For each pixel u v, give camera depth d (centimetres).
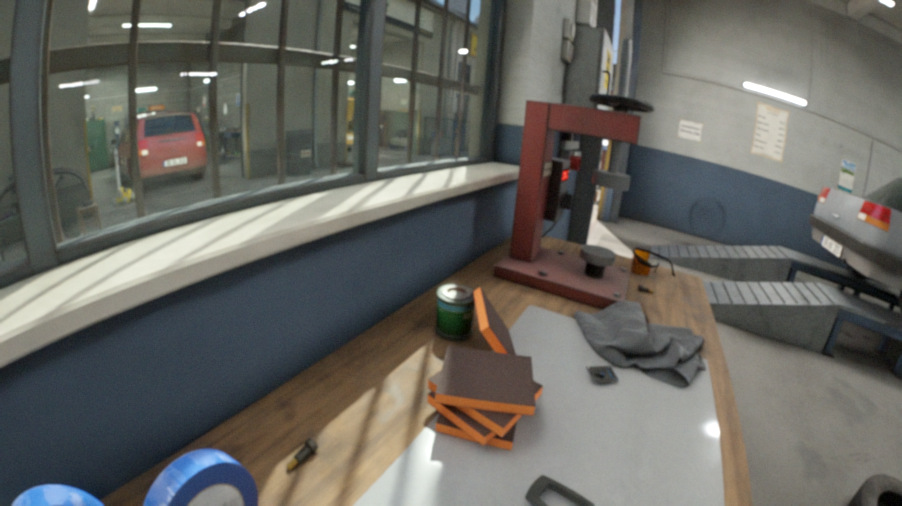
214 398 37.8
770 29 364.1
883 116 280.8
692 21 431.1
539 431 43.2
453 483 35.4
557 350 60.5
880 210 165.8
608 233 475.0
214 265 32.0
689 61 455.0
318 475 34.1
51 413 18.4
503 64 109.4
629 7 424.3
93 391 23.1
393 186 66.9
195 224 39.2
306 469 34.5
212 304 36.1
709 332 68.0
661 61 478.7
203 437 34.7
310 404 43.8
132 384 27.5
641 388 51.3
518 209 87.2
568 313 73.2
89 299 20.4
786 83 376.7
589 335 63.5
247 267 39.8
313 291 50.8
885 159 296.7
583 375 54.3
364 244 58.8
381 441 40.0
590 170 206.2
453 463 37.9
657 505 31.8
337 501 31.6
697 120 476.0
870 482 72.8
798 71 358.5
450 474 36.5
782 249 334.3
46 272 22.1
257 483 31.3
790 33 346.2
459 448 40.1
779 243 446.6
